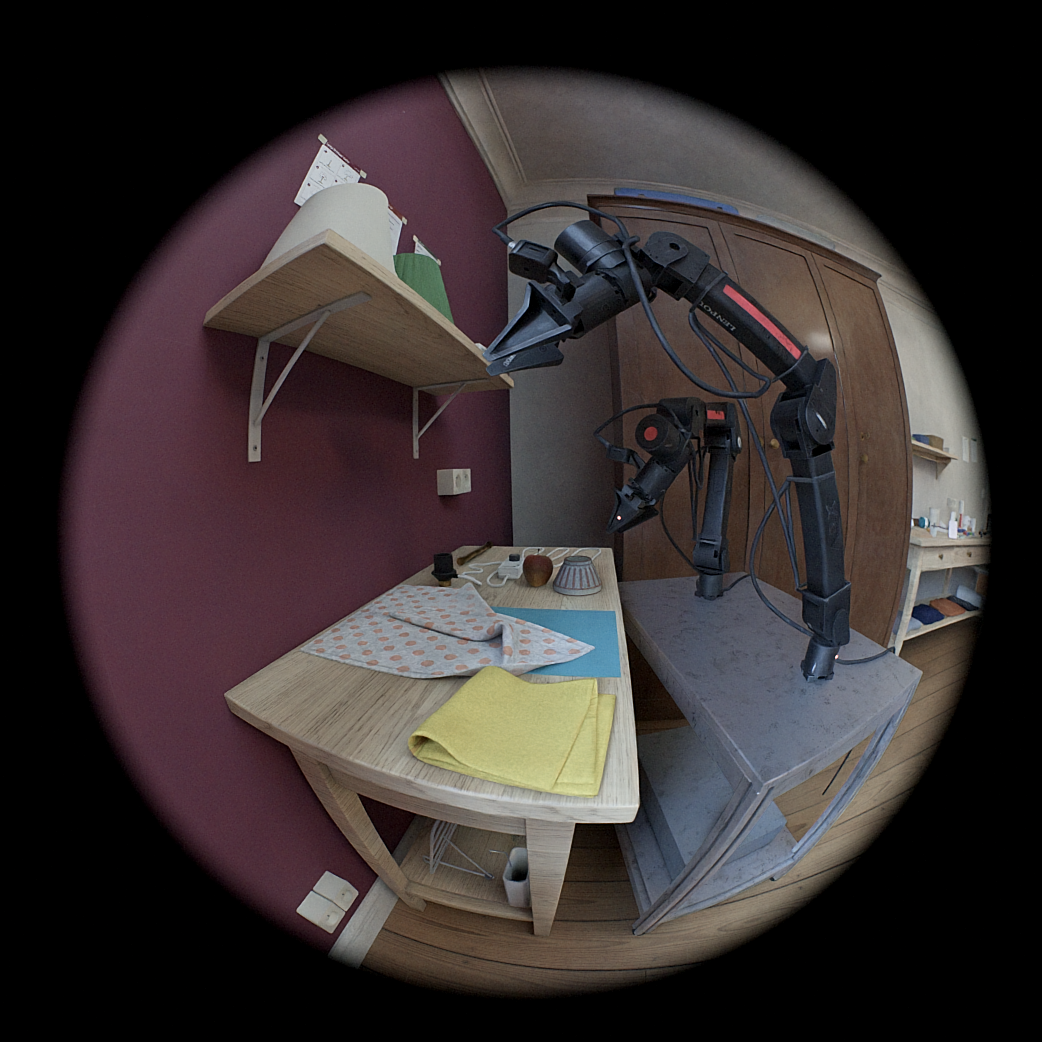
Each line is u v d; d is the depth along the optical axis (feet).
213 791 0.674
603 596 2.190
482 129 2.570
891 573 3.102
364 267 0.823
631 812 0.668
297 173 0.762
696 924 1.078
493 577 2.653
